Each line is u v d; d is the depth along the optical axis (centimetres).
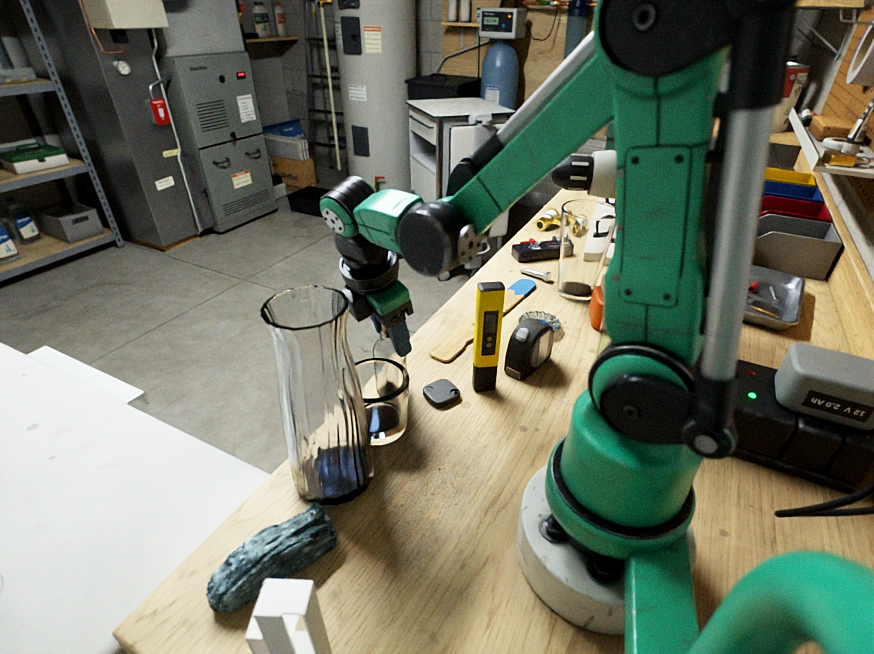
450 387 60.2
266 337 225.1
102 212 302.7
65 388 67.1
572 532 35.7
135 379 198.3
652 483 31.1
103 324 230.8
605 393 29.6
